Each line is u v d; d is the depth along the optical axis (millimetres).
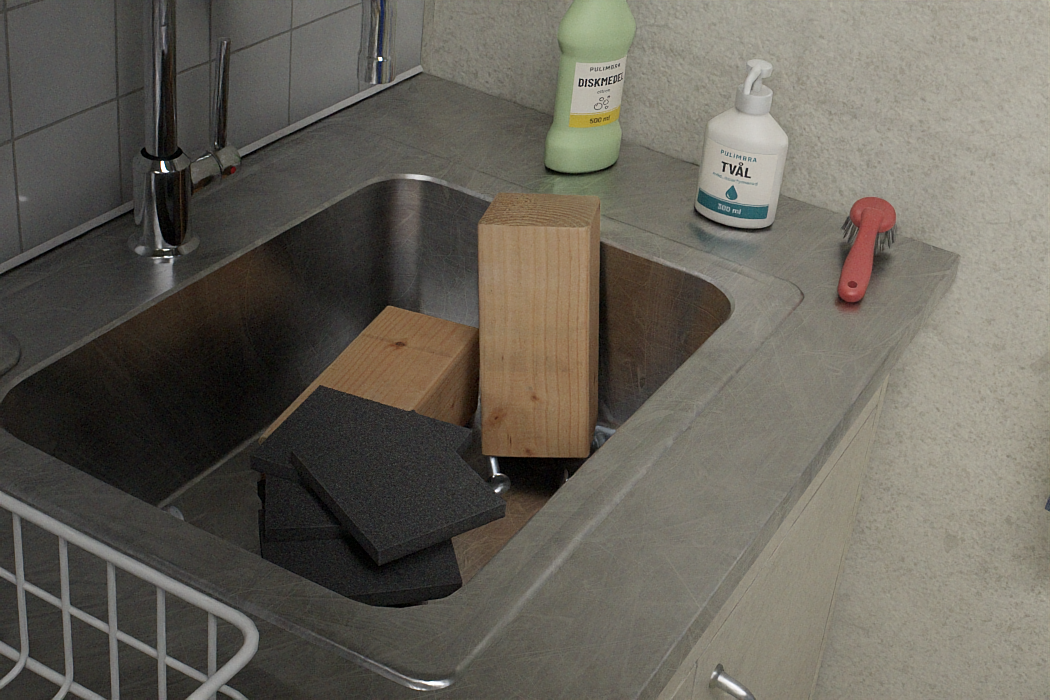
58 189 1033
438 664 774
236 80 1193
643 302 1239
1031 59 1294
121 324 984
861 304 1232
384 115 1357
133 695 708
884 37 1328
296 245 1158
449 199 1266
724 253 1260
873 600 1572
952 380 1439
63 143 1024
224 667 591
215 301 1077
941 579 1534
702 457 997
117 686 663
